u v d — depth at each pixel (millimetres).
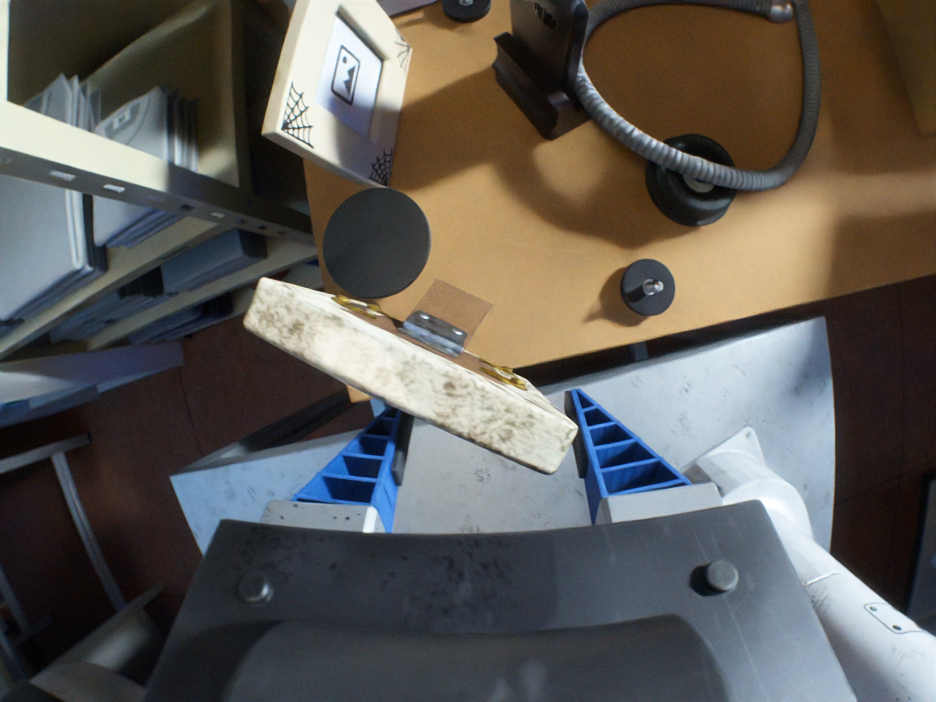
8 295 404
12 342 496
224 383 1297
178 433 1350
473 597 59
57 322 500
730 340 344
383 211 308
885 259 288
